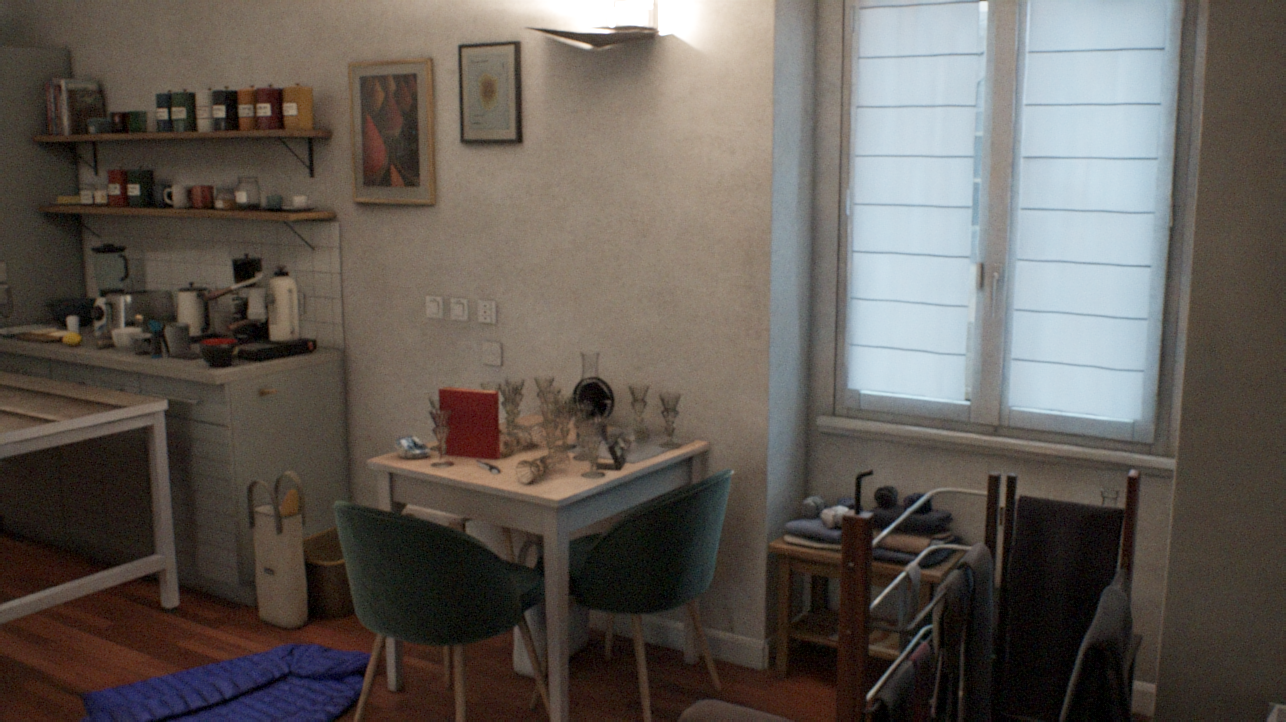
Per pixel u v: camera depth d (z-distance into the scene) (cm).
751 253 371.0
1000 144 352.9
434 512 410.1
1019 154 351.6
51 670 386.1
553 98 401.1
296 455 454.5
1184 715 322.4
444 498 349.8
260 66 472.7
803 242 386.7
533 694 362.2
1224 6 291.5
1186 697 321.5
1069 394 350.8
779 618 381.0
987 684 265.7
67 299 544.0
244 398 430.8
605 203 396.5
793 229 379.4
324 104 457.1
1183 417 311.5
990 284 355.7
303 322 480.1
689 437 393.0
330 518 472.6
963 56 351.6
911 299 372.1
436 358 446.2
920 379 374.8
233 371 425.4
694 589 347.1
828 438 399.9
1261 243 295.4
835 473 400.4
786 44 363.3
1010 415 364.8
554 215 408.1
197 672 383.4
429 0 422.7
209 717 350.6
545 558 329.1
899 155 368.3
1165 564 348.3
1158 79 325.0
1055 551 262.7
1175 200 332.8
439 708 363.1
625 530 330.2
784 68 363.6
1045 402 355.2
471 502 343.8
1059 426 357.4
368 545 312.4
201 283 510.1
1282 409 298.5
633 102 385.0
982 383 366.7
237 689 366.6
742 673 388.1
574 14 391.7
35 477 498.6
